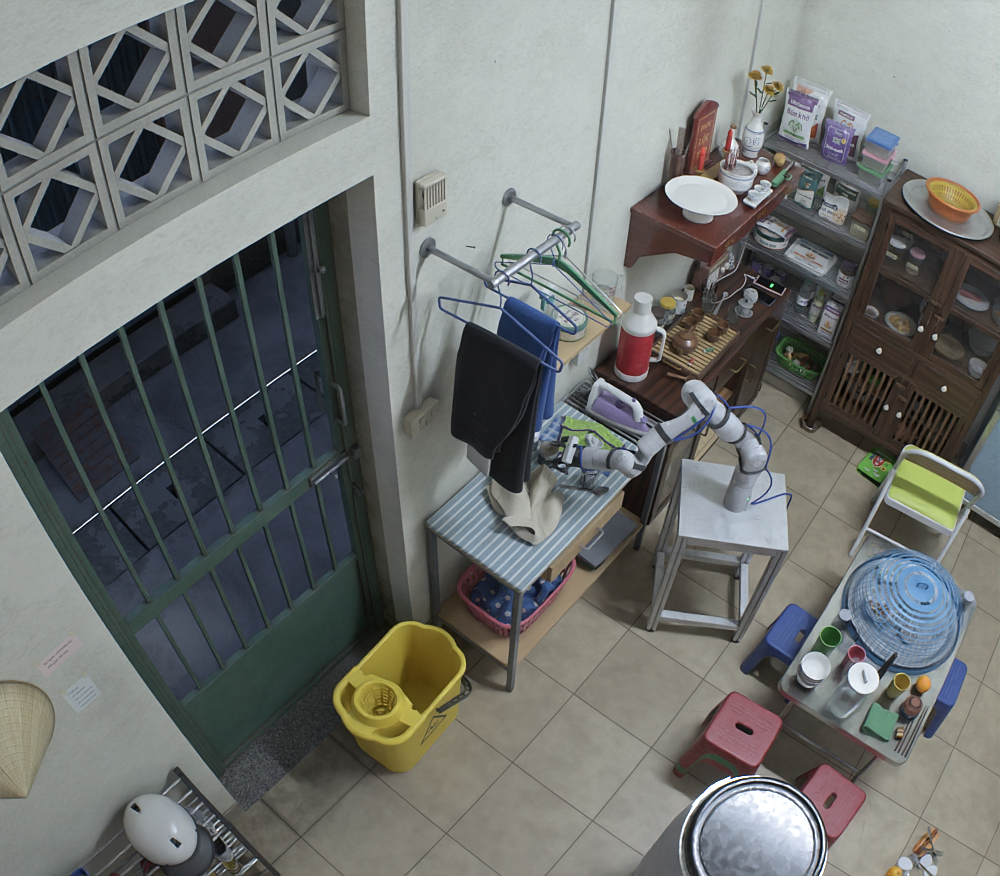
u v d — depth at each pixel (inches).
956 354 144.20
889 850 111.84
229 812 111.82
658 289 143.85
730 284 153.69
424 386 98.96
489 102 80.58
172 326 182.09
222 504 91.29
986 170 129.05
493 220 92.58
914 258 134.28
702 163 119.49
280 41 59.82
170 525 152.11
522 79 82.68
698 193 116.78
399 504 108.79
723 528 120.69
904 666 113.78
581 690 133.15
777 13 126.13
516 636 118.70
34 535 60.43
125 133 52.60
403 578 122.82
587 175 104.04
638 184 116.98
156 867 85.05
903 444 158.77
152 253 57.75
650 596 145.58
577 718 129.74
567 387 133.13
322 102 66.75
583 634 140.27
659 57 102.63
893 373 150.78
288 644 118.99
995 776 118.82
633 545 151.64
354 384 98.17
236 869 97.76
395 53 66.63
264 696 120.65
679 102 114.02
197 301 188.17
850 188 147.26
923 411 153.17
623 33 92.78
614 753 125.61
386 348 88.93
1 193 46.64
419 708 129.48
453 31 70.58
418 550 119.69
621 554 151.50
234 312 191.06
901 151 139.83
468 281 95.01
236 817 114.50
